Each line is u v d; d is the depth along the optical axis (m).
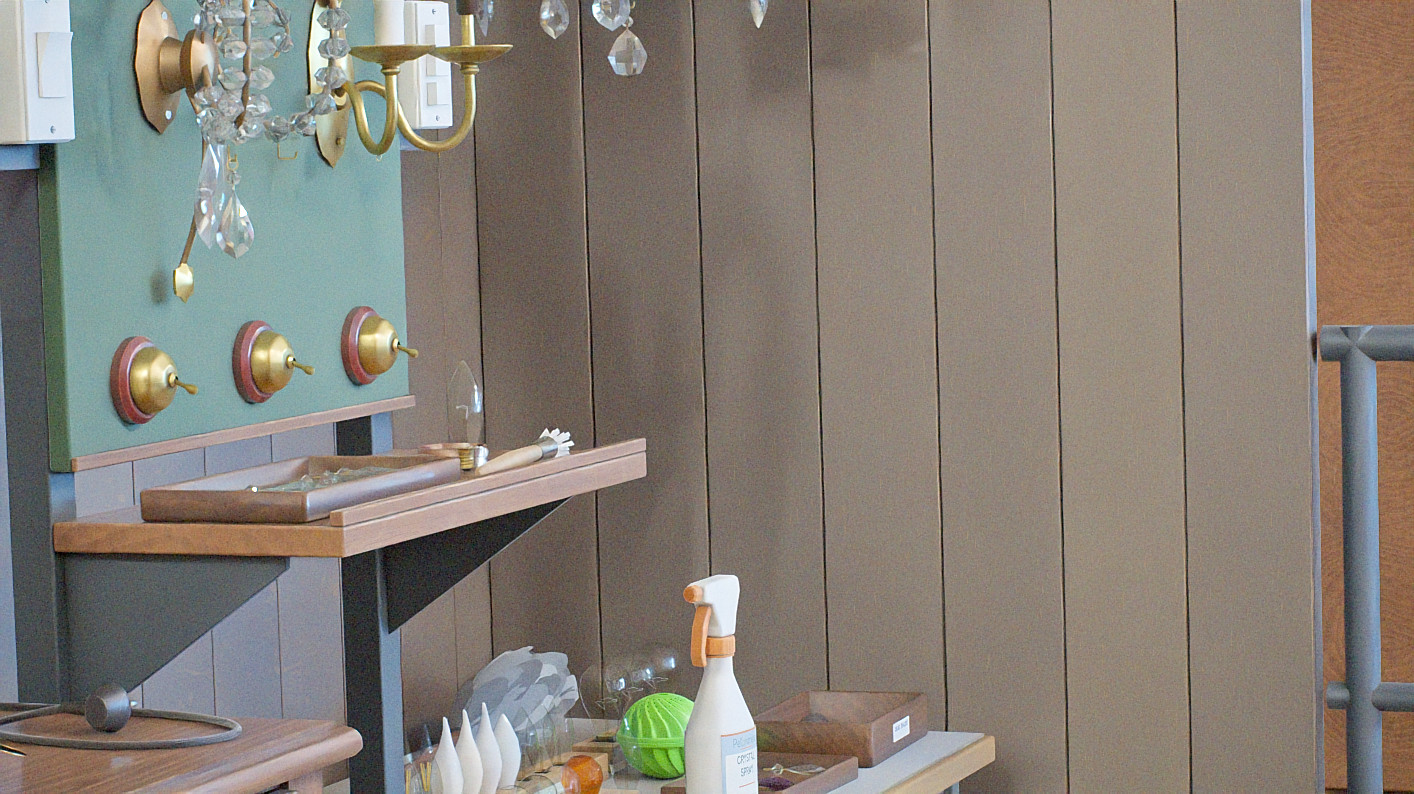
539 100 4.525
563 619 4.572
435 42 3.420
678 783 3.862
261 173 3.173
